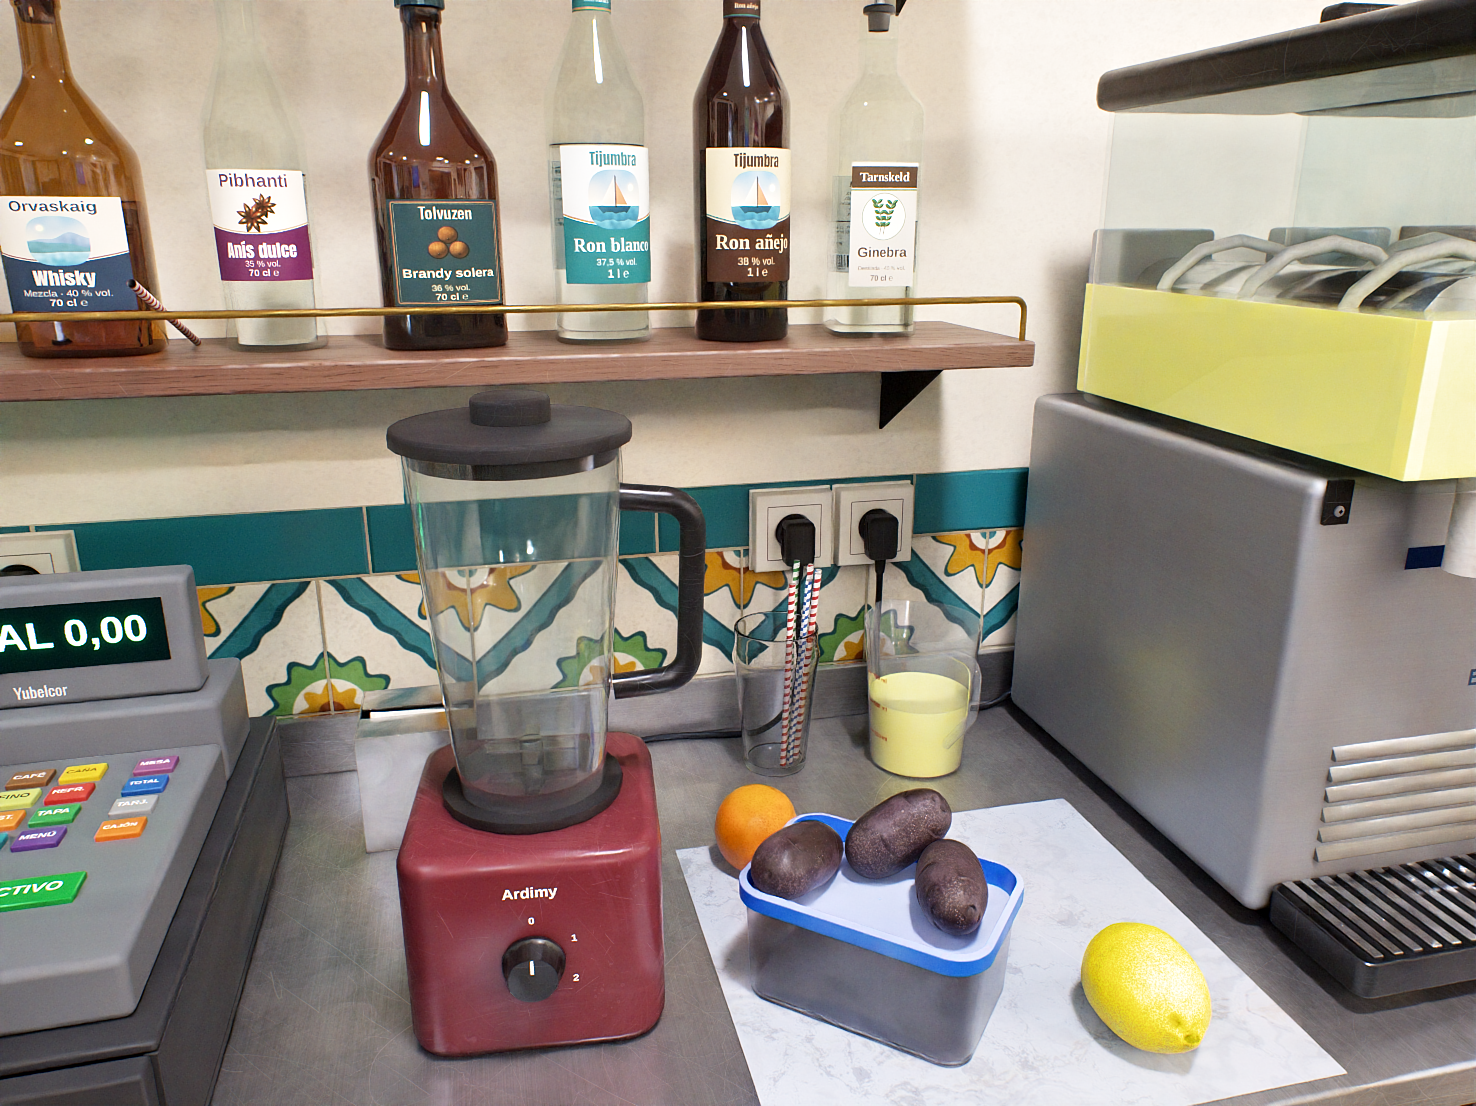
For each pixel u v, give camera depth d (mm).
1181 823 917
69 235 791
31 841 690
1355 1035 745
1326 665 789
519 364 836
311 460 1013
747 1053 726
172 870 684
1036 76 1072
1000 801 1038
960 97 1060
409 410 1021
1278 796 815
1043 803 1032
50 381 764
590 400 1059
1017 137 1085
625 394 1065
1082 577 1040
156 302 758
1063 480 1062
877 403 1130
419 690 1017
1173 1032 692
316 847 964
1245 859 841
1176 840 925
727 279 908
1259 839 828
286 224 830
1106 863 937
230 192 812
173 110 908
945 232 1095
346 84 932
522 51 957
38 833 699
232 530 1014
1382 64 680
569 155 855
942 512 1184
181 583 815
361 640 1072
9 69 874
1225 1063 718
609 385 1059
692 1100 689
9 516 966
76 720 806
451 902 682
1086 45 1075
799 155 1039
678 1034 744
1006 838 974
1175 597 902
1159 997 696
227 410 983
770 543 1123
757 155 880
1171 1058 722
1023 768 1100
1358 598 778
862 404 1127
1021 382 1163
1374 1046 735
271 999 778
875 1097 690
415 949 696
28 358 820
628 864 693
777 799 911
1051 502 1087
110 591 804
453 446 621
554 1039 722
